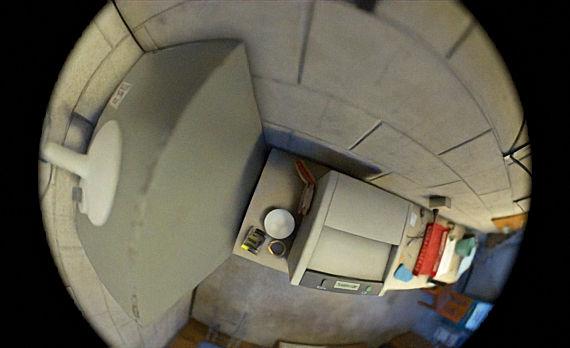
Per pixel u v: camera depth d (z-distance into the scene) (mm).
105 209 116
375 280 390
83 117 110
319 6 112
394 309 1138
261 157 699
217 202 380
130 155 149
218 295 1202
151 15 99
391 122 272
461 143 181
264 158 770
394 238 405
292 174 681
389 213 423
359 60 178
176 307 769
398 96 202
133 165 146
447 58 77
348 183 441
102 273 94
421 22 60
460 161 220
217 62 184
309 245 399
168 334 539
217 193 364
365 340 1022
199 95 177
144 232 140
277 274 1289
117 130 143
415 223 638
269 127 534
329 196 430
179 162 191
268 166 686
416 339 617
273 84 312
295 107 372
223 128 285
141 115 164
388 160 423
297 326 1137
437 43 70
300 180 676
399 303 1157
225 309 1162
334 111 330
